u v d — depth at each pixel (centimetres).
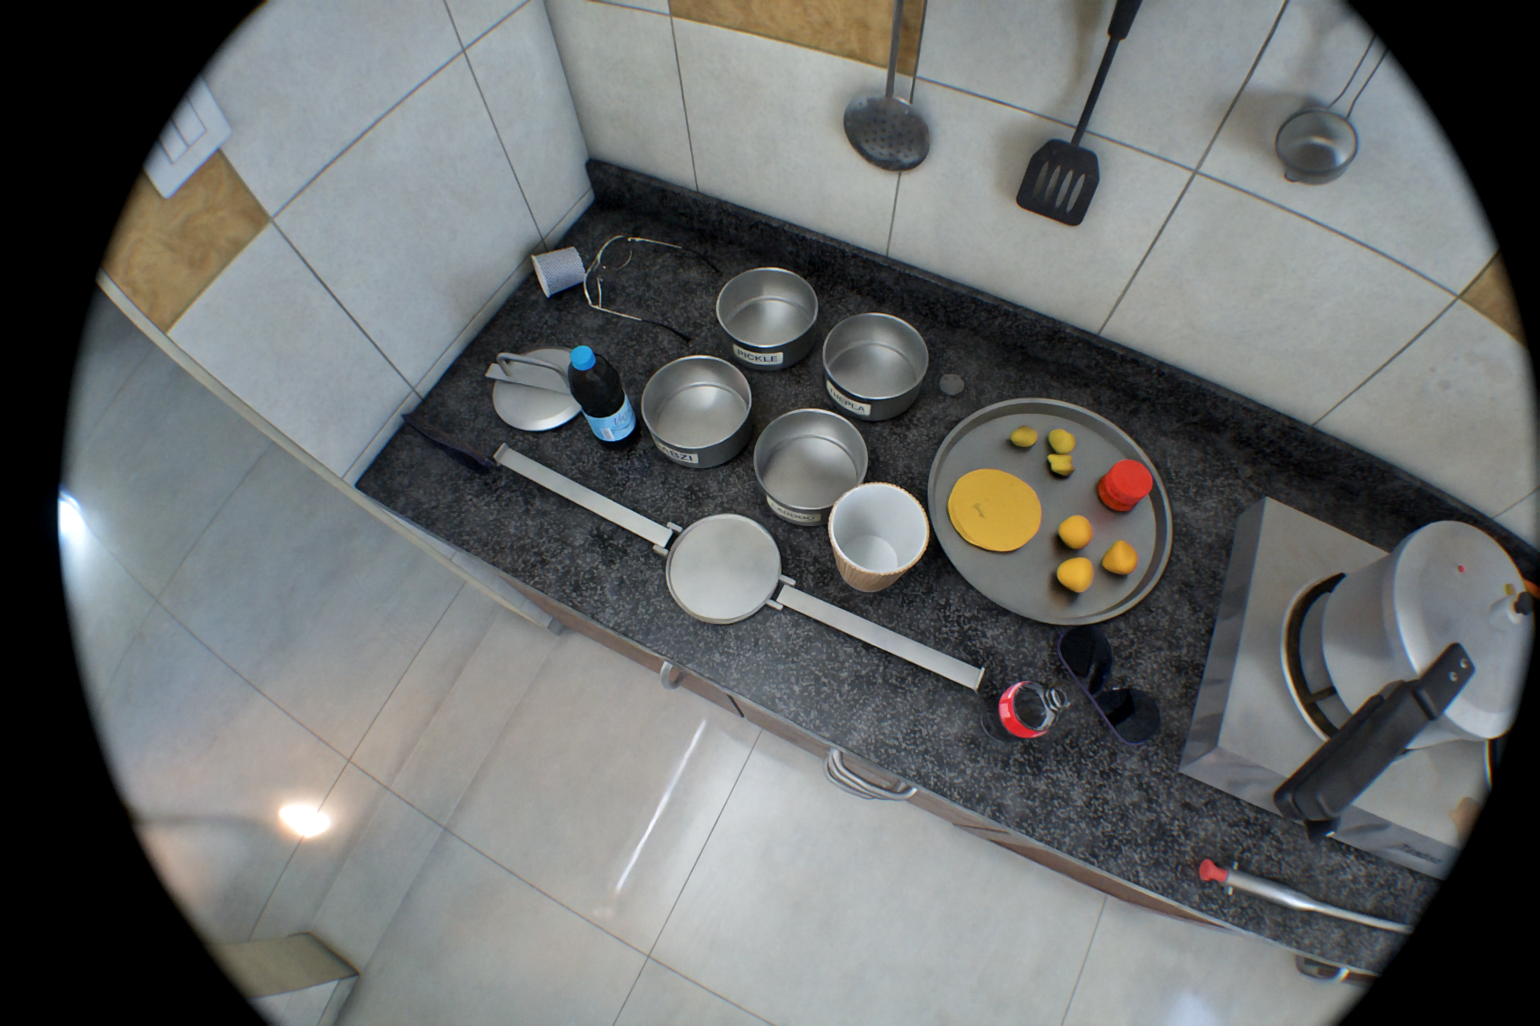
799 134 76.4
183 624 153.2
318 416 70.8
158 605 155.1
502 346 88.6
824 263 90.8
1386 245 54.0
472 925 127.4
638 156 91.2
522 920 128.2
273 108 50.8
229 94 45.9
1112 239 69.4
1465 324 54.8
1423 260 52.8
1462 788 55.7
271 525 165.6
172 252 47.8
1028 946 126.8
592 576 74.7
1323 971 114.2
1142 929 127.5
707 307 91.5
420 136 67.5
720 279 93.7
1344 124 47.6
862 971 125.2
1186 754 63.8
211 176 48.3
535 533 76.9
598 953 126.0
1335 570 66.3
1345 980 106.5
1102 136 60.3
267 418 64.5
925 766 66.3
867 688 69.6
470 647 152.7
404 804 137.3
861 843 135.8
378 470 80.5
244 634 152.7
